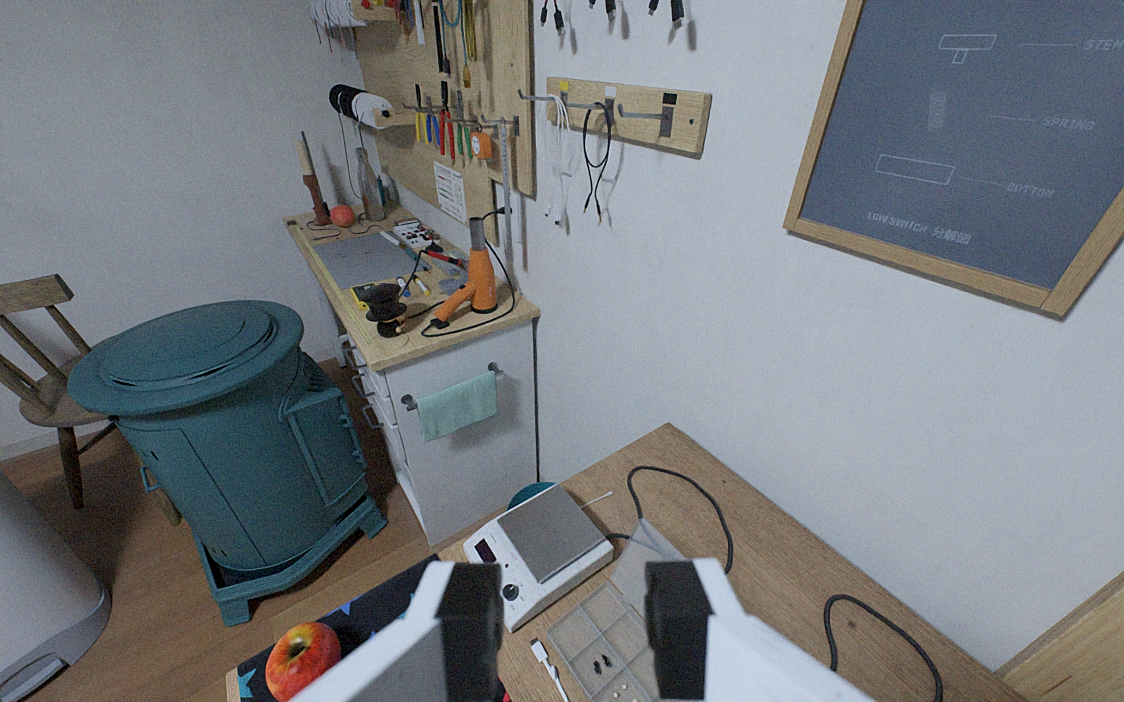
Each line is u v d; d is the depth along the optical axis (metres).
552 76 0.872
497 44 0.936
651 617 0.091
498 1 0.888
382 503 1.555
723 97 0.602
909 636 0.537
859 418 0.588
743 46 0.560
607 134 0.800
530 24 0.877
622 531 0.654
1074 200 0.372
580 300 1.039
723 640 0.075
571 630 0.543
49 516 1.498
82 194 1.497
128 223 1.595
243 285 1.890
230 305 1.165
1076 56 0.347
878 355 0.544
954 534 0.538
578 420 1.234
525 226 1.138
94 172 1.490
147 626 1.222
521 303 1.221
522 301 1.231
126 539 1.433
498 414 1.322
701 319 0.757
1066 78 0.355
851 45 0.458
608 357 1.019
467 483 1.383
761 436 0.731
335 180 1.909
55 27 1.311
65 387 1.207
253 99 1.637
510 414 1.352
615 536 0.638
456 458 1.304
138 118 1.491
